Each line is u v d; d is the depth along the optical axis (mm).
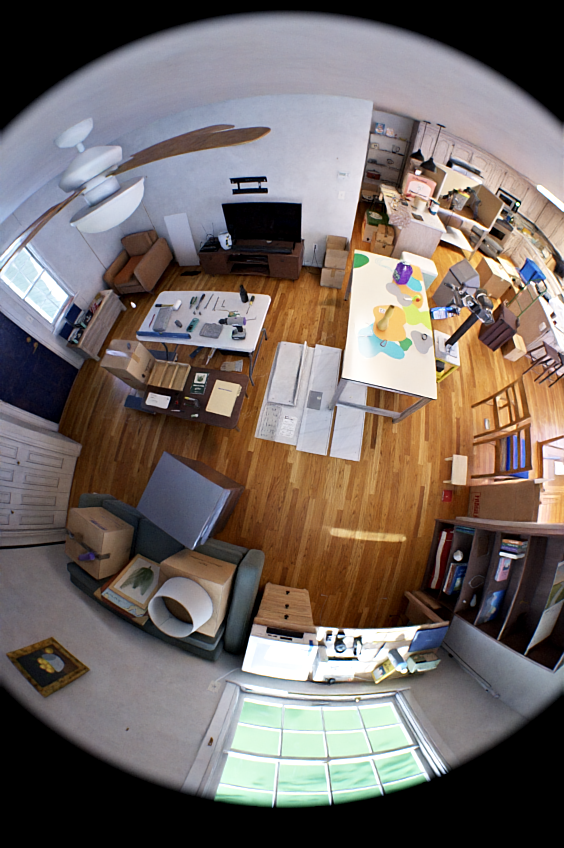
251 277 3015
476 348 2581
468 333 2662
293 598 1528
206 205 2234
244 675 927
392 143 2546
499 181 1982
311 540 1967
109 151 257
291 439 2276
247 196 2094
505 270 2565
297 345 2535
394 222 2380
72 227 1634
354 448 2214
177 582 1082
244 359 2576
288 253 2453
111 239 2422
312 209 2173
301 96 794
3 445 1137
